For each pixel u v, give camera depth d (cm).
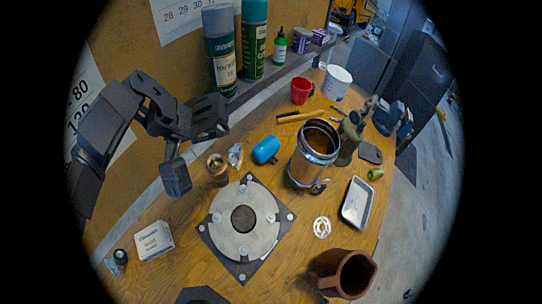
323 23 69.0
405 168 157.6
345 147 49.6
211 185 49.0
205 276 33.5
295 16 48.5
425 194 134.1
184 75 30.4
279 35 40.0
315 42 62.5
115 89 8.3
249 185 38.8
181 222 41.2
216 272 34.7
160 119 15.9
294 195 49.0
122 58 16.1
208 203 45.7
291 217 43.2
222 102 20.5
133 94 11.9
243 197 37.0
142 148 29.4
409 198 133.1
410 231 109.6
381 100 65.1
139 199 119.0
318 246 40.2
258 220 34.2
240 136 60.5
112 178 23.7
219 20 21.6
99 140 6.4
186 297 28.2
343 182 52.1
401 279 81.3
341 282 30.2
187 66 29.7
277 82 229.5
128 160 26.8
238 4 29.3
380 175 50.6
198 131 20.6
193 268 34.2
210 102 20.5
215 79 31.4
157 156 34.9
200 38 28.0
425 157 172.9
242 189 36.4
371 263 22.3
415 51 86.8
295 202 47.8
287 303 30.8
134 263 29.9
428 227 106.5
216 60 27.7
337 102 77.2
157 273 30.7
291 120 64.8
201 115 20.9
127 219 104.8
